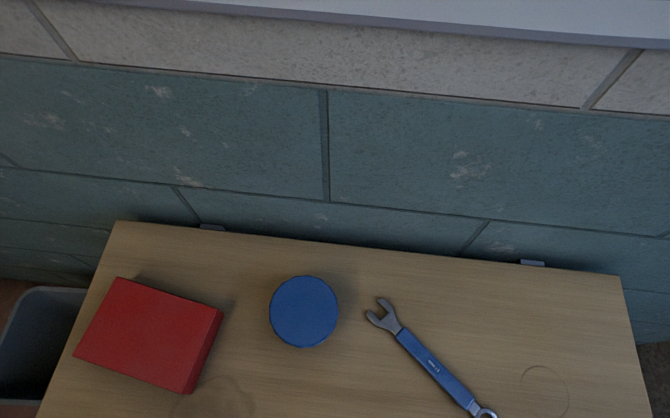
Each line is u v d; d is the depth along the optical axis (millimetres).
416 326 562
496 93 320
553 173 413
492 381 530
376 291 585
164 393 522
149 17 292
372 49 295
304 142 416
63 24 309
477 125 358
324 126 387
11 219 774
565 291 586
